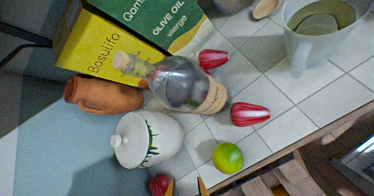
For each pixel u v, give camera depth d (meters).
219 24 0.446
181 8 0.352
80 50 0.326
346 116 0.265
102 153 0.450
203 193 0.174
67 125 0.431
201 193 0.174
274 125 0.326
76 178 0.365
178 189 0.441
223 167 0.309
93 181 0.386
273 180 0.343
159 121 0.376
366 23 0.268
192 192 0.414
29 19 0.352
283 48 0.338
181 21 0.380
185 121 0.464
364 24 0.269
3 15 0.327
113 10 0.294
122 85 0.495
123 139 0.342
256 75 0.363
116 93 0.468
